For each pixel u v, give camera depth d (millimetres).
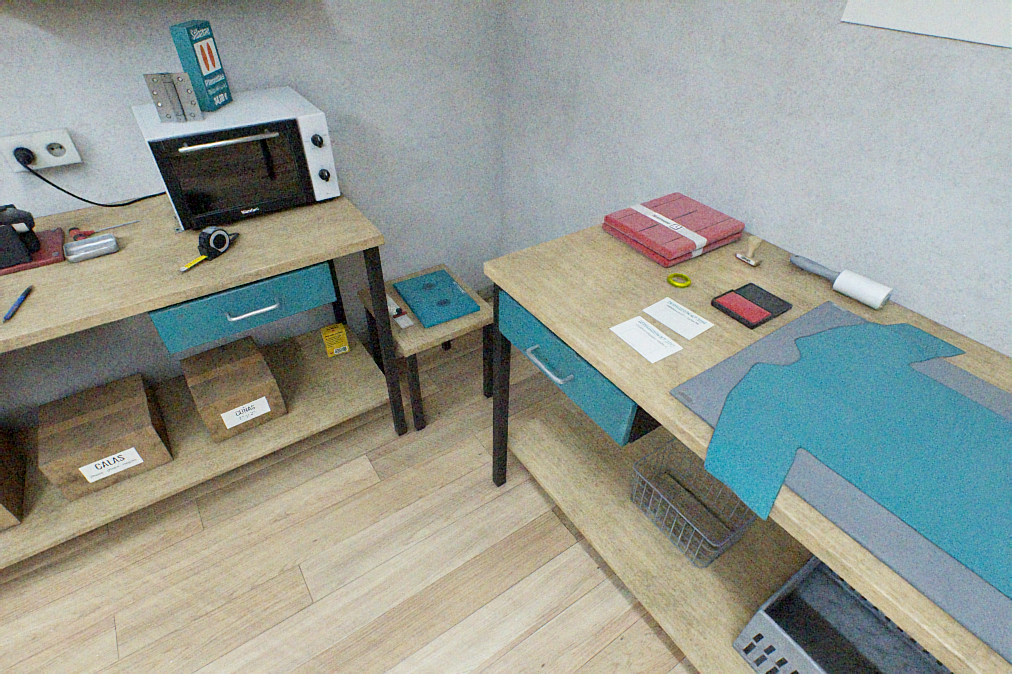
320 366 2025
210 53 1393
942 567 689
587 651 1432
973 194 1000
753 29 1229
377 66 1791
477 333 2486
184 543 1648
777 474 796
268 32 1563
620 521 1494
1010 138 930
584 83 1734
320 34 1643
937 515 747
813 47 1138
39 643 1420
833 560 716
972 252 1033
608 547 1432
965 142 983
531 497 1802
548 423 1772
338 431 2009
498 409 1575
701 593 1341
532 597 1541
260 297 1342
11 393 1699
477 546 1660
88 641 1426
